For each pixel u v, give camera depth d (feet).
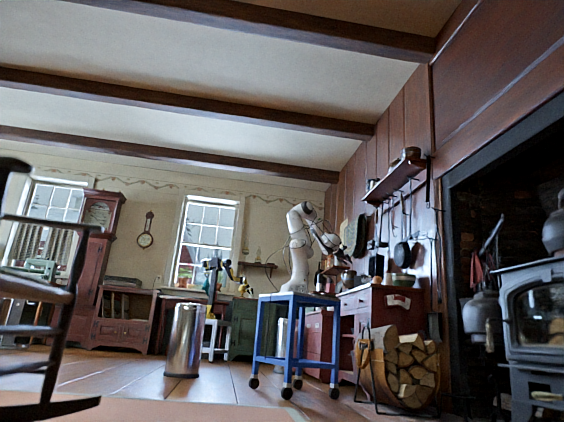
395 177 9.875
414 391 6.207
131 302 16.806
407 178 9.872
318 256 18.754
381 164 12.229
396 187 10.484
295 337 12.350
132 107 13.684
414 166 9.192
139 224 17.952
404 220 10.080
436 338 7.608
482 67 7.404
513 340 4.741
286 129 13.388
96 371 8.735
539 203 7.718
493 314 5.691
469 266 7.660
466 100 7.814
